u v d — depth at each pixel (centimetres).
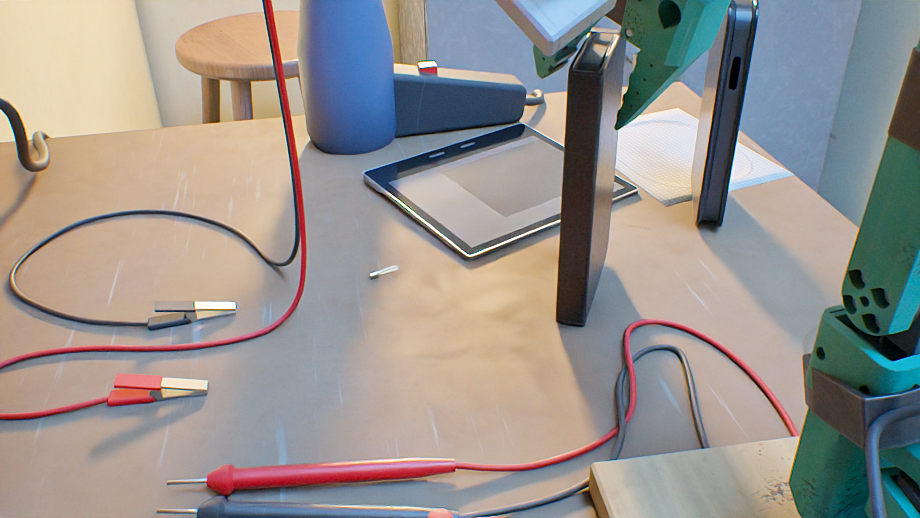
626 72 160.4
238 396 42.9
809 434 29.3
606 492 34.9
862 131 192.3
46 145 67.0
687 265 53.1
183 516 36.3
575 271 45.6
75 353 46.1
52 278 52.6
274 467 37.2
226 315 48.9
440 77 69.0
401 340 46.8
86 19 133.6
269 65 135.4
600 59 41.6
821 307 49.1
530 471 38.3
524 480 37.8
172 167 66.1
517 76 156.0
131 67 163.6
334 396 42.8
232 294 50.8
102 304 50.1
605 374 44.1
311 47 63.6
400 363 45.0
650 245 55.3
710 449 36.9
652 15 36.6
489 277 52.2
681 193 61.4
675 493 34.8
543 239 56.1
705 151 54.2
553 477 38.0
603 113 41.3
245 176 64.6
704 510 34.0
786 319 48.1
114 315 49.1
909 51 174.3
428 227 56.8
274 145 69.6
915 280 23.5
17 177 64.9
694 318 48.3
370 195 61.7
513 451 39.4
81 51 128.3
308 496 37.2
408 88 68.2
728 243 55.4
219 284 51.8
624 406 42.0
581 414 41.5
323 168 65.7
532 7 30.7
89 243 56.2
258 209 60.1
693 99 77.5
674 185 62.5
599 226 47.1
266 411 41.9
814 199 60.5
